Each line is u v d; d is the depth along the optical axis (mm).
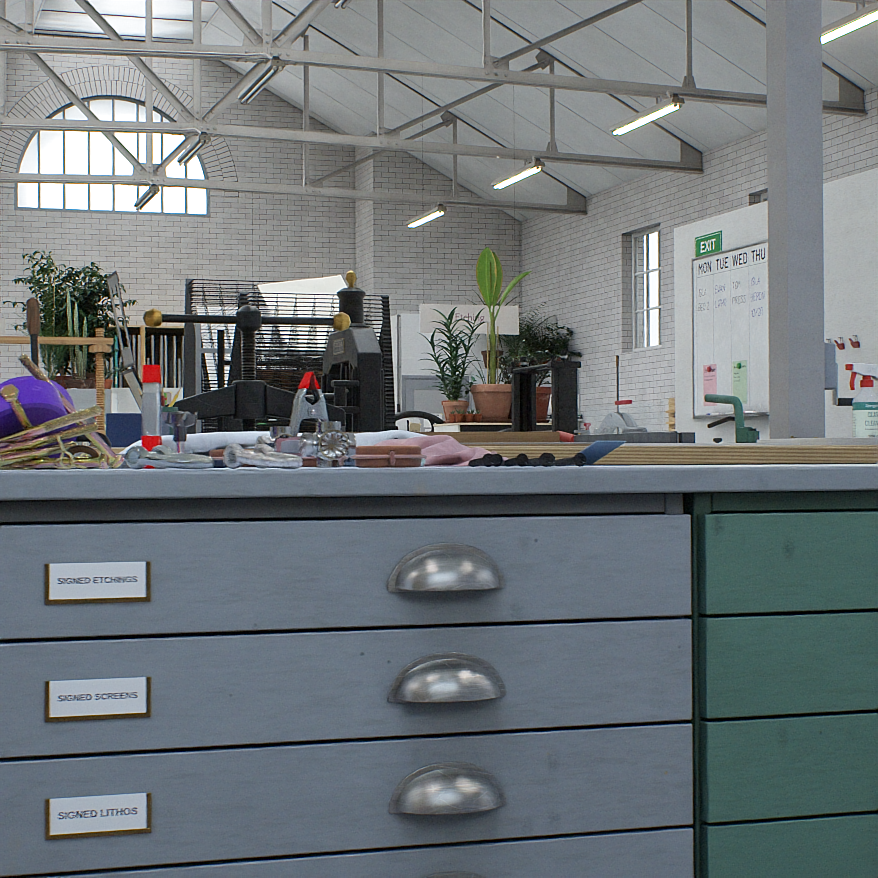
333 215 28635
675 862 1517
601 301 25282
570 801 1487
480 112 24619
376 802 1435
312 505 1443
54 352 21905
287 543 1415
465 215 28173
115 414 3322
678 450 3457
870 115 18384
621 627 1504
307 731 1418
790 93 5135
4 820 1344
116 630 1372
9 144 27056
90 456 1684
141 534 1380
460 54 22948
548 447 3374
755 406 8290
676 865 1517
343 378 8266
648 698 1511
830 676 1566
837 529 1570
